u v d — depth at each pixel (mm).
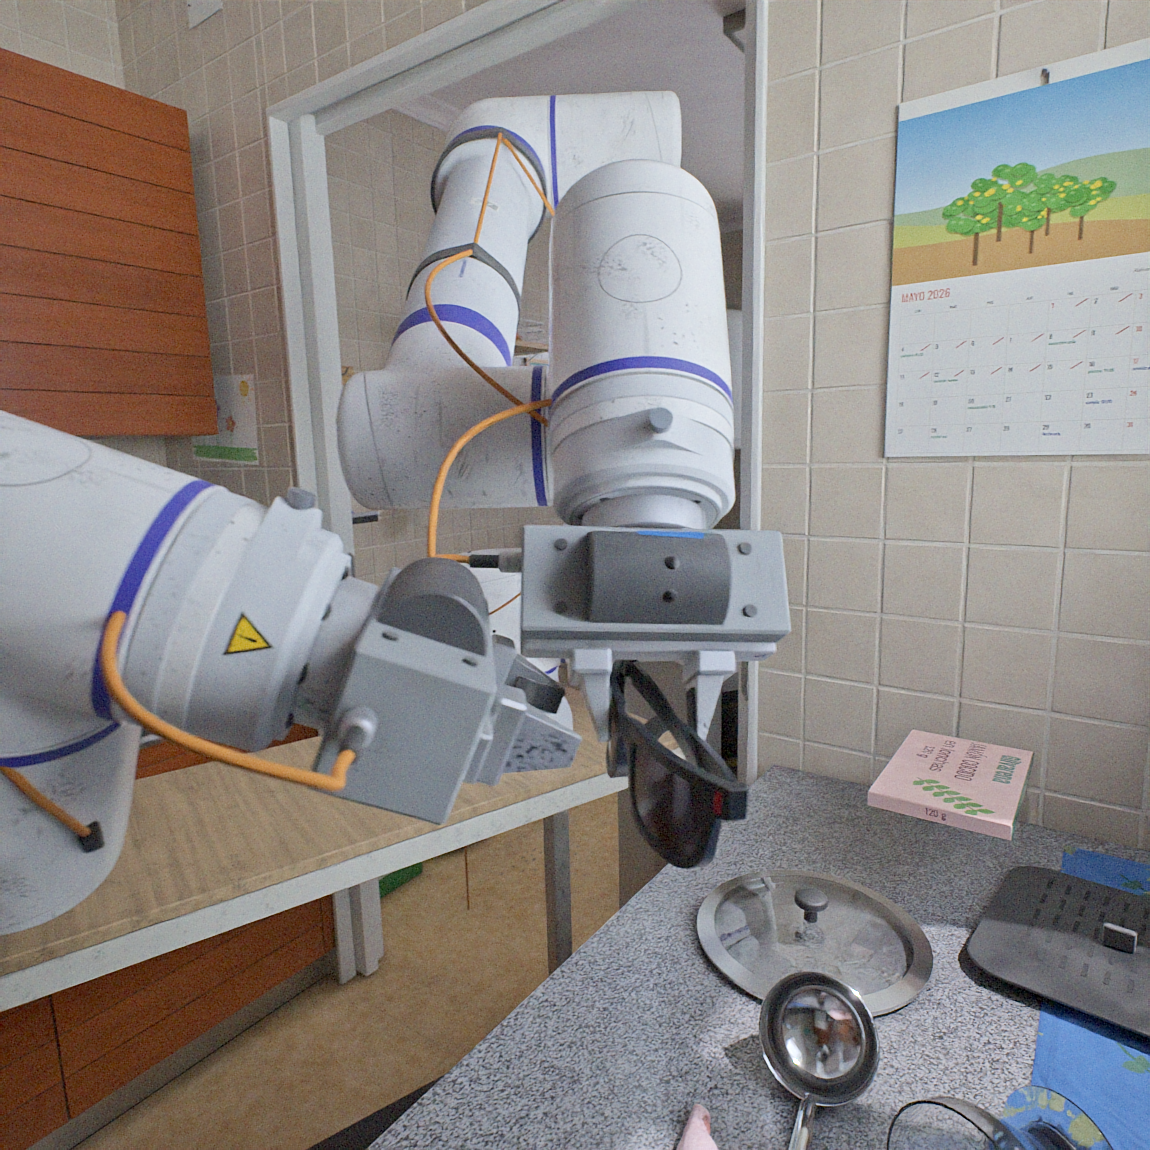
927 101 894
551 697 361
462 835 950
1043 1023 618
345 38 1438
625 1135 528
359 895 1901
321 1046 1723
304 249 1661
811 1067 575
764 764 1149
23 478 258
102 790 342
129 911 750
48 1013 1385
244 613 268
